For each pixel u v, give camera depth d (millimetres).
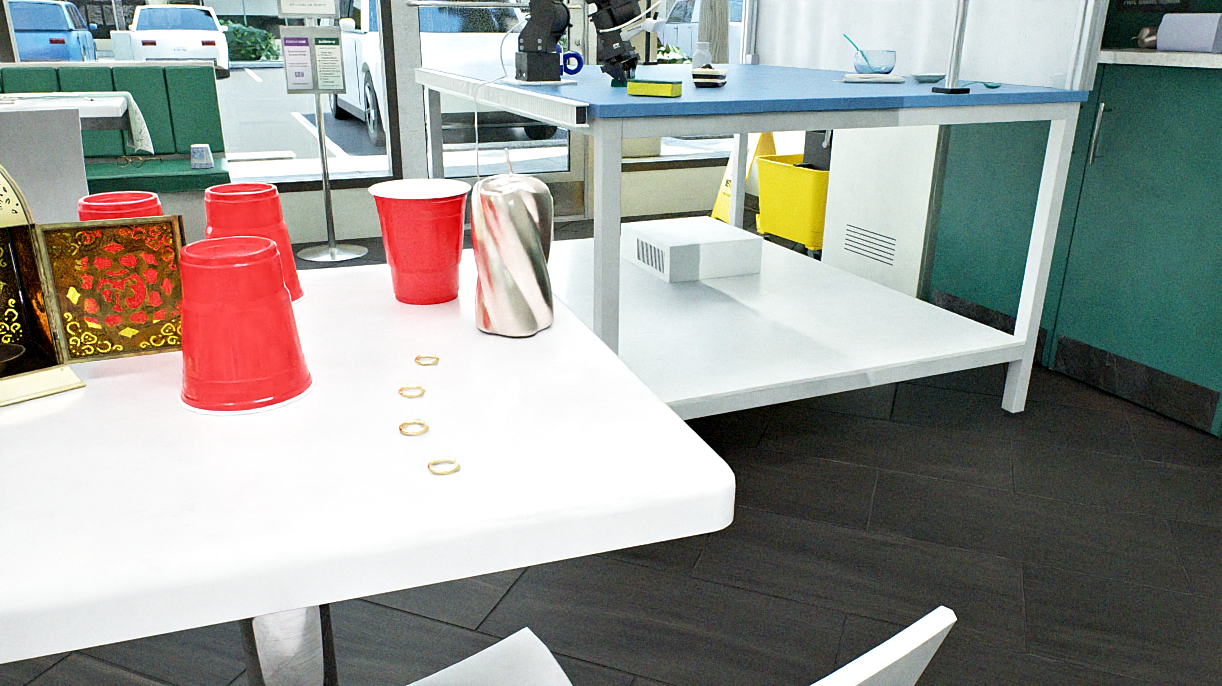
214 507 496
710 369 2159
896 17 2751
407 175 4446
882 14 2805
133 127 3208
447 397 644
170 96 3823
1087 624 1618
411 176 4455
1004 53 2403
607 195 1757
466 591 1695
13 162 2465
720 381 2087
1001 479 2134
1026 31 2322
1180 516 1979
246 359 608
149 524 478
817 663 1513
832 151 3721
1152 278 2452
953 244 3104
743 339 2367
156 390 651
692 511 535
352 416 611
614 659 1518
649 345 2316
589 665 1503
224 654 1521
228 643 1548
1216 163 2256
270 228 825
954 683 1470
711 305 2651
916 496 2054
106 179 3443
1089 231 2611
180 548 457
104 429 588
